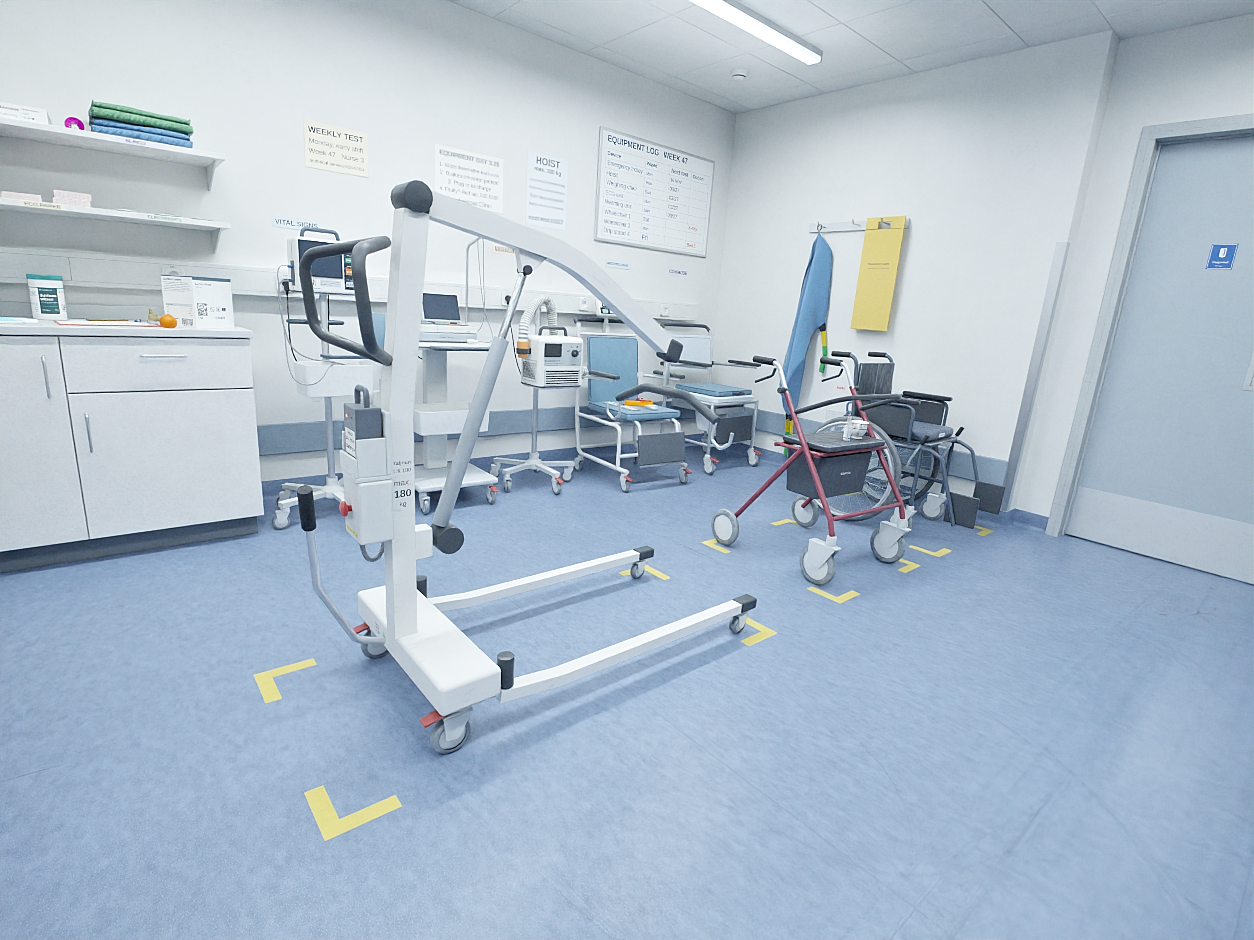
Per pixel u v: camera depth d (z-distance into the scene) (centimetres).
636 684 185.3
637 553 253.5
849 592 259.4
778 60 365.9
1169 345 311.4
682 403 457.5
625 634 213.4
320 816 130.1
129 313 265.6
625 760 153.5
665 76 404.5
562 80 372.2
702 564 278.0
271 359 307.2
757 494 287.1
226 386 249.9
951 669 205.3
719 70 387.9
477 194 354.8
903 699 186.8
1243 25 271.3
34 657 175.3
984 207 348.4
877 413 337.1
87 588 216.5
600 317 432.4
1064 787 153.7
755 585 260.0
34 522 220.5
